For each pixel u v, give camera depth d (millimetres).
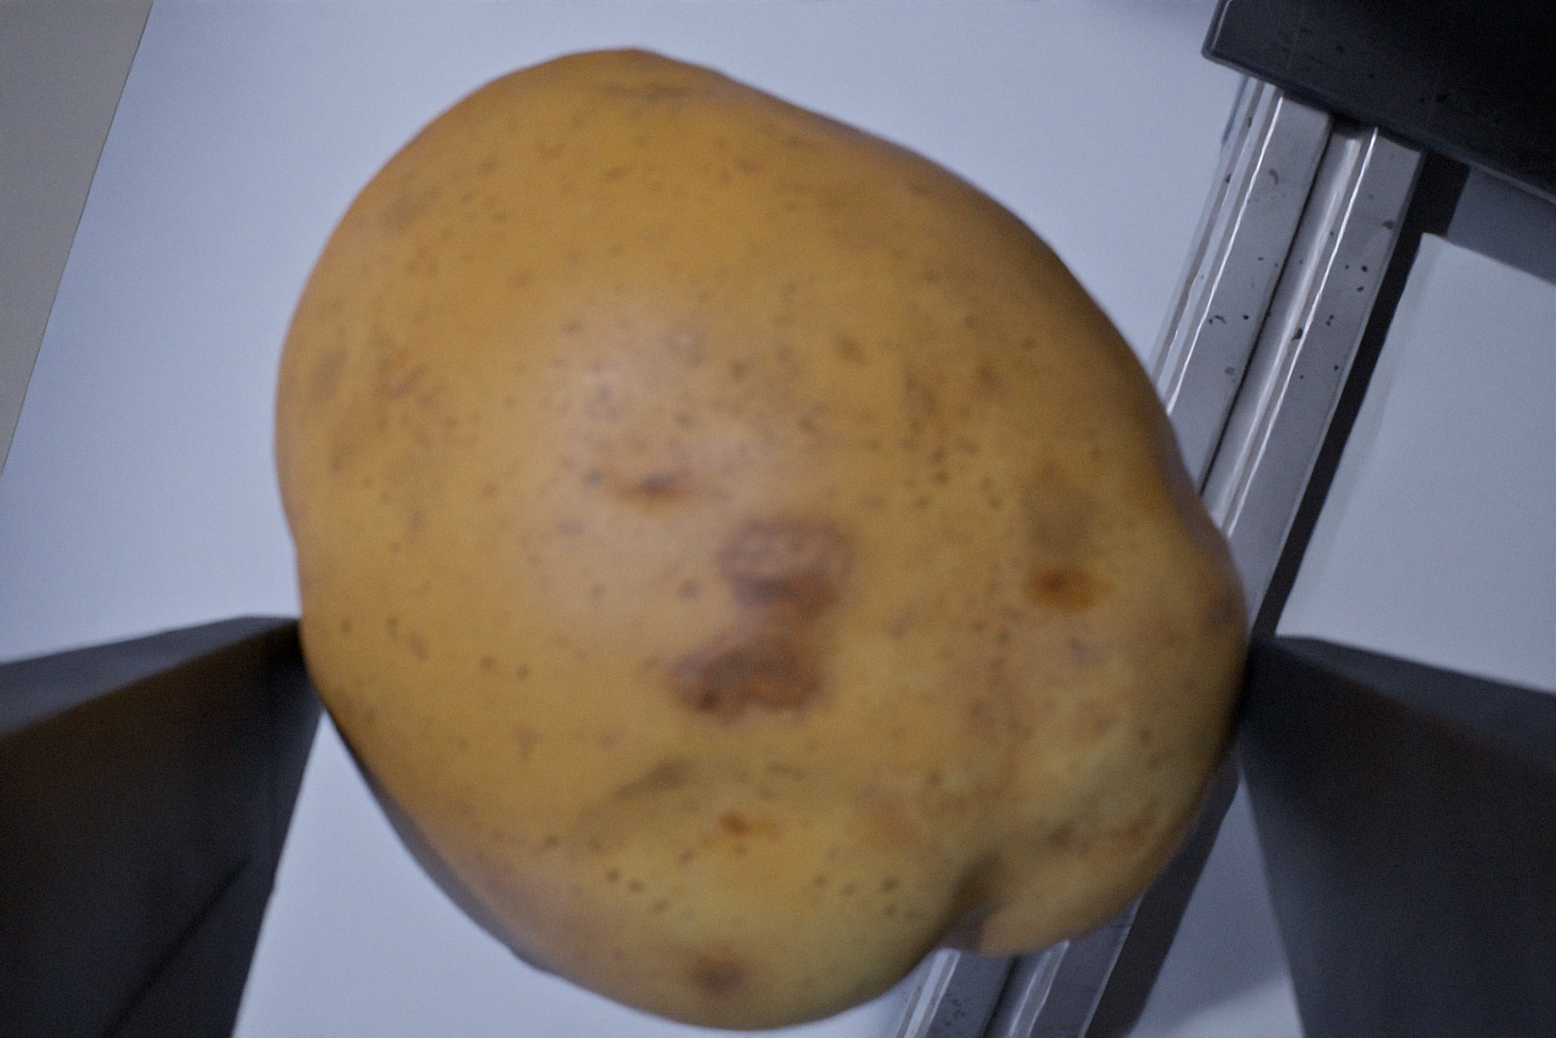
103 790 91
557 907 111
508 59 311
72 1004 86
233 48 312
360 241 121
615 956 112
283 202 315
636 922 109
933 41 307
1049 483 108
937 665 105
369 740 117
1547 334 309
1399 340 310
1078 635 109
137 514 323
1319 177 283
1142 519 113
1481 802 87
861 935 110
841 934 110
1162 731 116
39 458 323
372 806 328
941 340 108
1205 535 123
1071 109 308
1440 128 270
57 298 319
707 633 103
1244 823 322
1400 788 99
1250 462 284
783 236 109
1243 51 270
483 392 107
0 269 318
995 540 106
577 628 103
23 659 103
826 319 107
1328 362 281
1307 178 278
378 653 112
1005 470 107
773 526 103
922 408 106
